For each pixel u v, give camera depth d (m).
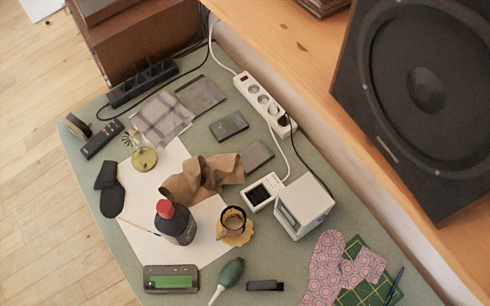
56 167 1.872
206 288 0.856
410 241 0.870
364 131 0.340
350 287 0.827
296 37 0.422
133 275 0.874
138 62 1.200
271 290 0.838
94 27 1.058
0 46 2.466
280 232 0.925
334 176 0.998
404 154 0.289
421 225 0.309
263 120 1.098
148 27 1.101
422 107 0.240
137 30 1.081
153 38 1.155
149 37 1.140
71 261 1.601
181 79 1.191
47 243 1.646
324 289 0.837
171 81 1.181
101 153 1.060
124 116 1.125
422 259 0.852
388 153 0.317
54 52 2.360
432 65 0.211
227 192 0.986
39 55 2.360
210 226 0.938
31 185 1.817
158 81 1.171
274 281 0.777
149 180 1.010
